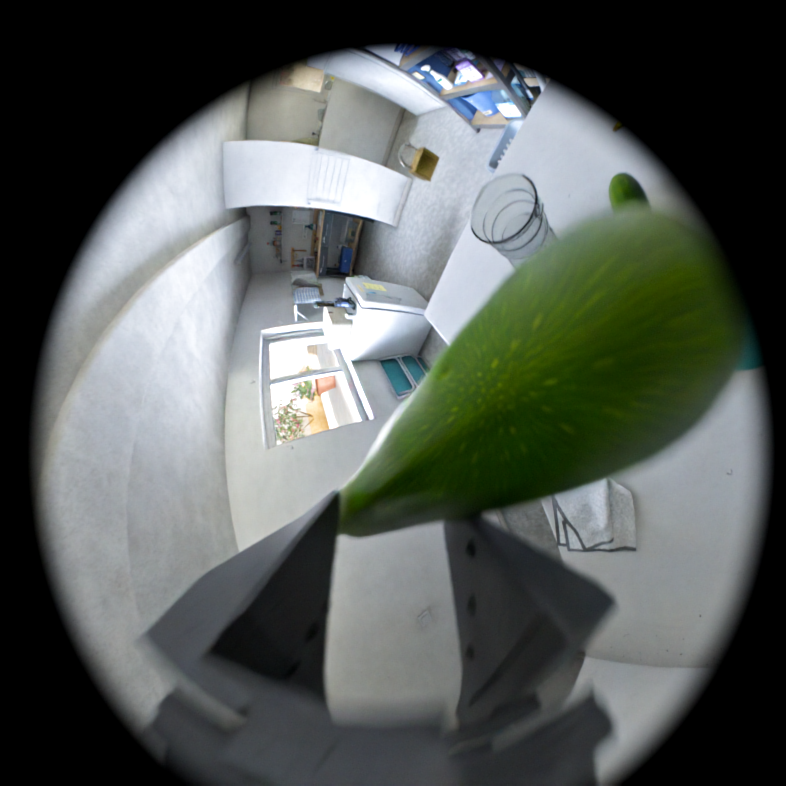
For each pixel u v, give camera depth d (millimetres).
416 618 919
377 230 1700
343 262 2190
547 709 477
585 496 211
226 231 550
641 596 107
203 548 438
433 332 1635
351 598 857
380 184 885
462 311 340
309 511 62
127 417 153
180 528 344
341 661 665
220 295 800
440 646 869
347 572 915
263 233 1308
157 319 218
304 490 1013
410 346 1729
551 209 100
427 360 1844
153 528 222
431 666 788
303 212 1343
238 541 734
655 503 108
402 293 1382
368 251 2061
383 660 738
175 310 306
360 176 754
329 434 1224
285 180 528
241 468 892
